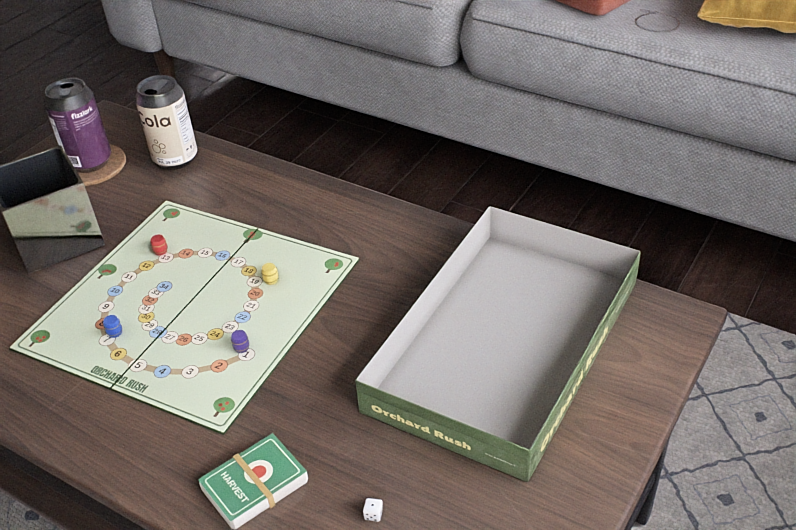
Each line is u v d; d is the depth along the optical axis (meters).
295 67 1.962
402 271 1.132
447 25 1.682
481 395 0.978
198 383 1.006
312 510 0.885
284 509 0.887
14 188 1.179
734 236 1.815
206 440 0.952
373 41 1.778
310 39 1.896
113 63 2.428
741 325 1.630
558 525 0.862
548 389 0.980
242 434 0.956
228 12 1.987
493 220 1.146
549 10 1.606
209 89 2.310
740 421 1.475
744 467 1.410
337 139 2.122
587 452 0.922
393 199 1.238
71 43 2.520
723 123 1.492
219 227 1.204
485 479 0.903
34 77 2.392
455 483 0.901
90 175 1.298
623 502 0.877
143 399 0.992
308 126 2.167
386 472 0.914
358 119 2.180
